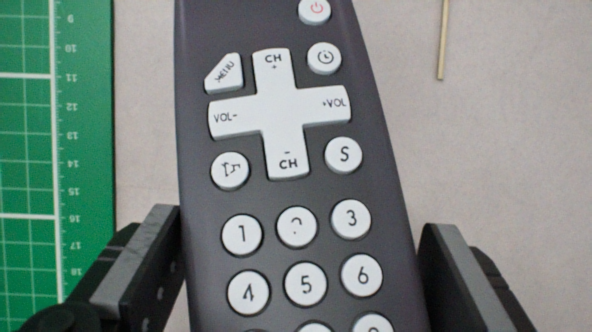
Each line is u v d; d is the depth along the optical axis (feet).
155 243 0.285
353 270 0.300
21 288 0.497
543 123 0.498
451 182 0.504
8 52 0.462
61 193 0.484
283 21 0.373
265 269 0.304
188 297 0.307
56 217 0.487
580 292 0.527
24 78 0.466
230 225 0.311
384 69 0.485
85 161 0.480
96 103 0.472
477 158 0.501
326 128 0.340
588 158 0.505
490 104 0.494
